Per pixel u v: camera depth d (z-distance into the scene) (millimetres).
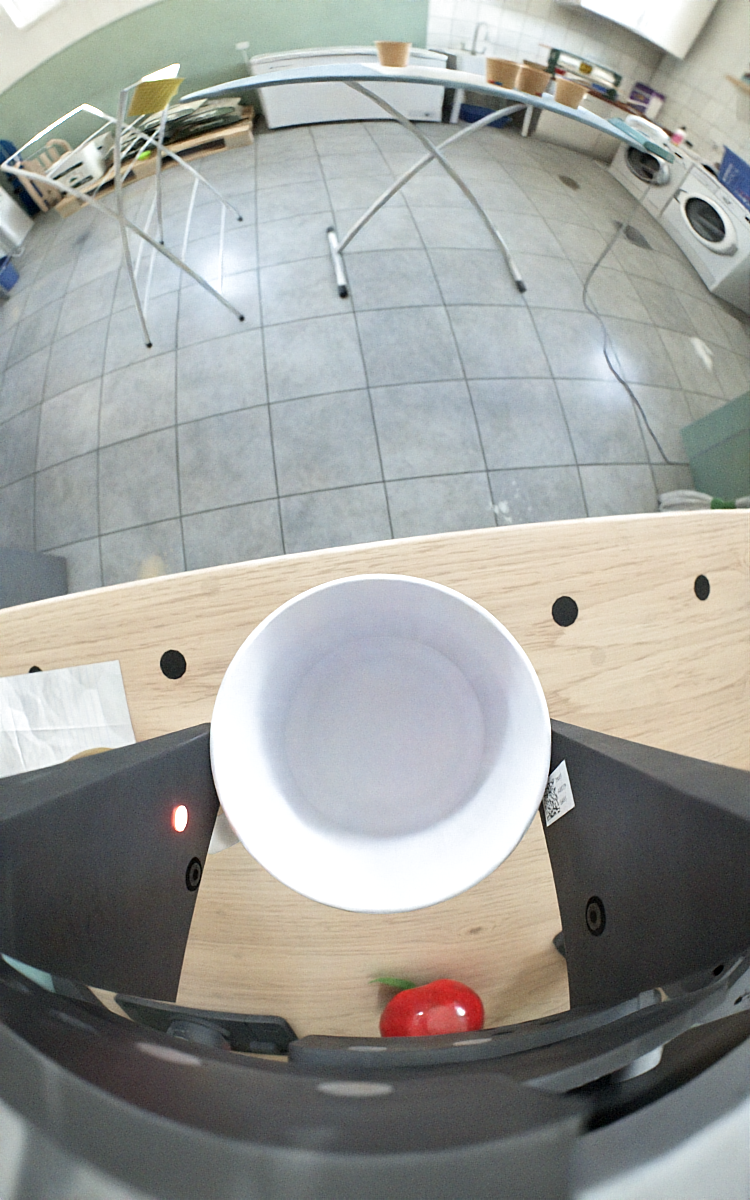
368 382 1081
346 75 203
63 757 235
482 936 224
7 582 848
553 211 1040
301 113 938
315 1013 229
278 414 1093
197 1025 216
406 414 1077
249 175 1096
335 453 1087
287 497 1093
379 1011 227
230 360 1099
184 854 73
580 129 662
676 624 217
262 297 1094
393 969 226
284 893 229
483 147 1046
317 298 1086
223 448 1100
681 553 217
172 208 1111
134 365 1113
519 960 222
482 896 224
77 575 1123
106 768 57
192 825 79
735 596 214
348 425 1085
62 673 234
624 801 51
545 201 1040
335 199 1081
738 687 214
